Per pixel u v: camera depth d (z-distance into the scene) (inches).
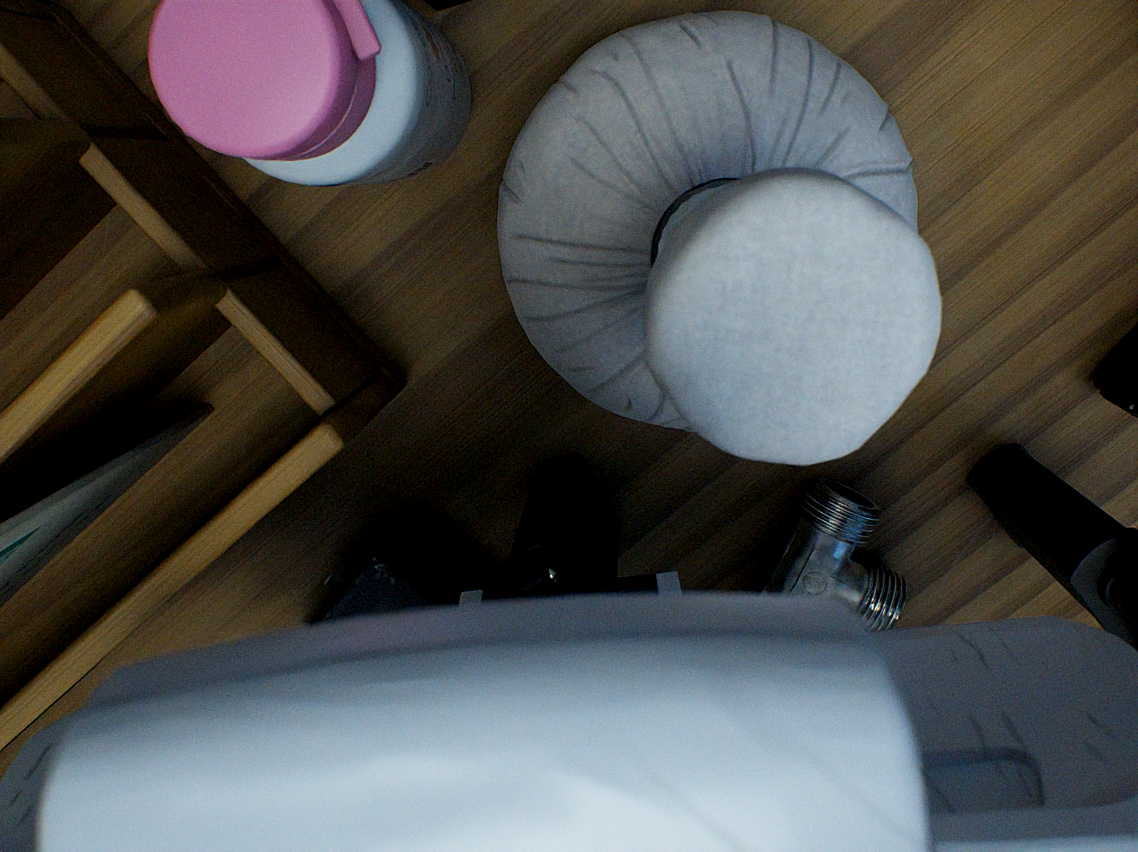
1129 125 11.65
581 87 9.53
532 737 3.00
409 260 12.36
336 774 3.00
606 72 9.47
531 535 10.31
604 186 9.09
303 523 13.14
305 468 9.87
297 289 11.68
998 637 7.87
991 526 12.71
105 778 3.07
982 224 11.96
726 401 6.26
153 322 8.74
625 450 12.73
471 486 12.93
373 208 12.26
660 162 8.90
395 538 12.20
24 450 9.19
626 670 3.10
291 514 13.12
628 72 9.31
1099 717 6.82
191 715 3.15
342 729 3.04
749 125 8.89
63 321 12.24
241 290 10.37
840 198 5.99
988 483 12.07
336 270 12.43
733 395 6.25
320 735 3.04
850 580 12.23
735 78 9.05
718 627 3.27
